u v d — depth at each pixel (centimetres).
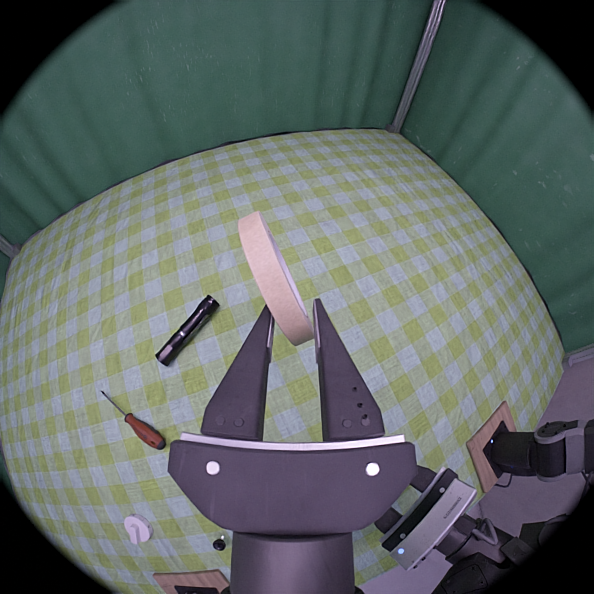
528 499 41.1
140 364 29.2
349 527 5.2
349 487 6.4
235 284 36.2
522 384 31.4
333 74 44.9
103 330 30.5
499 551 5.6
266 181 47.7
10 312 27.8
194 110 41.6
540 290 42.1
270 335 13.4
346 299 36.5
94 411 24.6
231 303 34.8
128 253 37.3
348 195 47.6
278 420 28.1
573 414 31.1
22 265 33.7
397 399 30.2
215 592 12.9
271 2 21.3
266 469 6.9
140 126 37.8
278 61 37.5
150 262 36.8
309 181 48.7
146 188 45.7
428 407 29.7
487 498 68.5
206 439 8.6
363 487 6.3
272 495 6.1
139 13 12.5
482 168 47.0
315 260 39.3
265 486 6.4
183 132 45.2
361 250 41.1
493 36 16.7
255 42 30.5
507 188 42.1
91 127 29.3
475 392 30.8
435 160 62.4
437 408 29.6
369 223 44.4
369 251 41.2
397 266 40.3
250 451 7.5
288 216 43.3
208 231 40.5
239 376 10.8
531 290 42.5
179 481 6.2
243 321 33.7
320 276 38.0
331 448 8.5
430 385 31.3
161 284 35.1
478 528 8.6
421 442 27.3
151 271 36.0
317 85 46.6
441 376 31.9
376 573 16.7
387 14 26.3
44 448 18.6
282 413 28.6
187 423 26.6
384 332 34.6
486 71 26.9
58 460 18.7
